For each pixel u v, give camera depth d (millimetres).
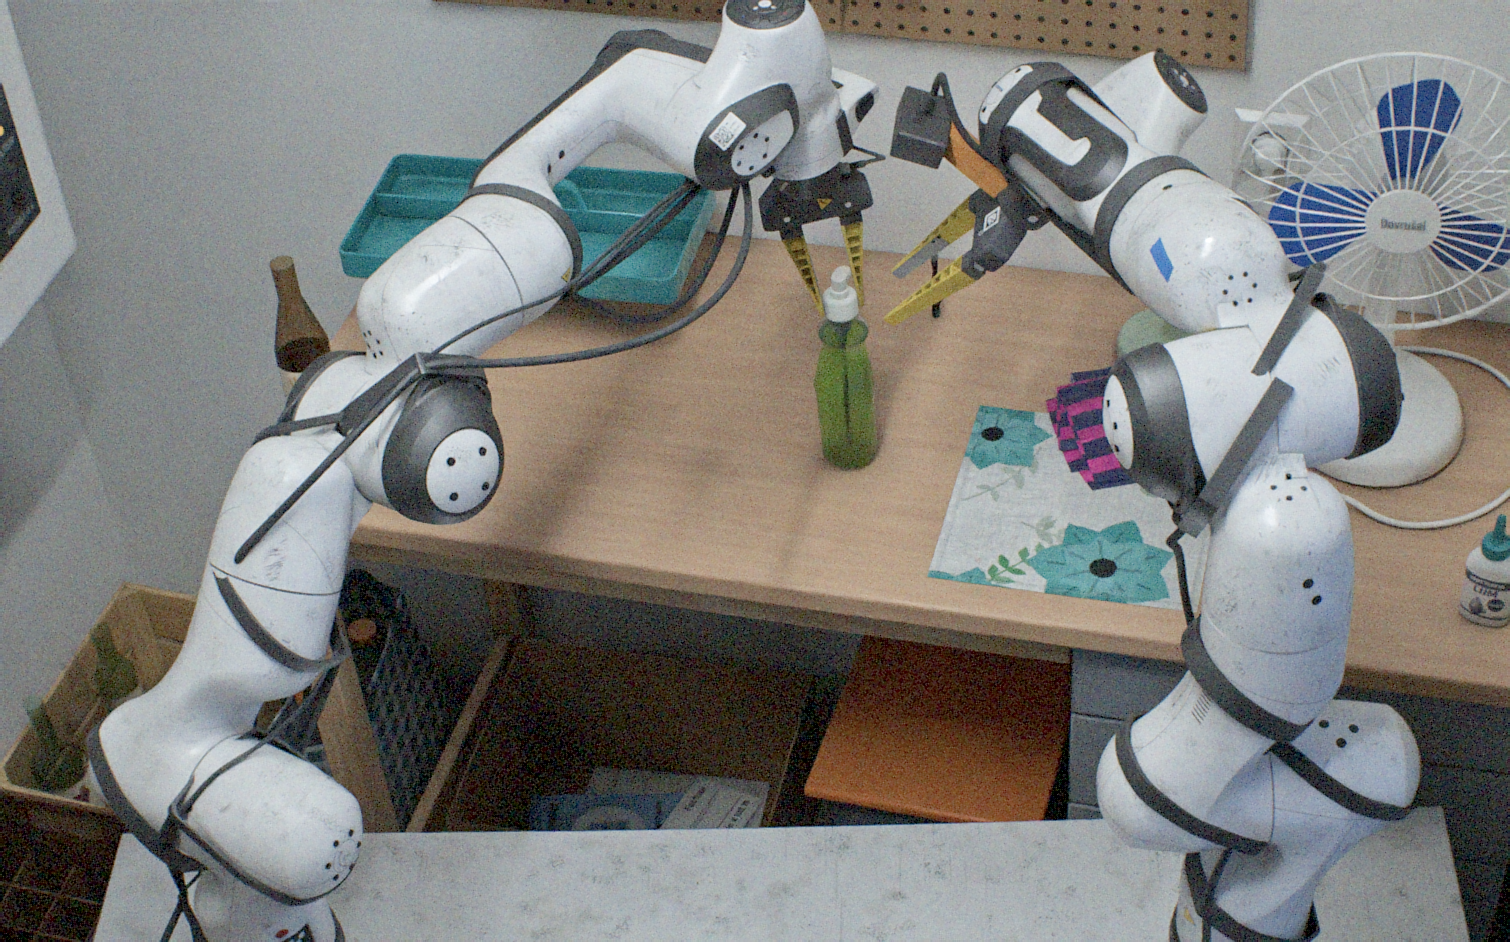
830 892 2240
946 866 2252
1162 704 1849
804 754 3105
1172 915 2019
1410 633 2247
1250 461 1686
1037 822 2283
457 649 3437
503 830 2962
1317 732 1833
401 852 2313
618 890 2260
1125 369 1701
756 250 2773
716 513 2446
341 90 2817
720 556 2399
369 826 2873
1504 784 2298
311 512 1862
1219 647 1739
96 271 3135
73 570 3375
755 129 2040
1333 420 1687
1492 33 2355
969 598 2329
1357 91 2446
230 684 1873
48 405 3254
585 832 2316
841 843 2283
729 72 2037
